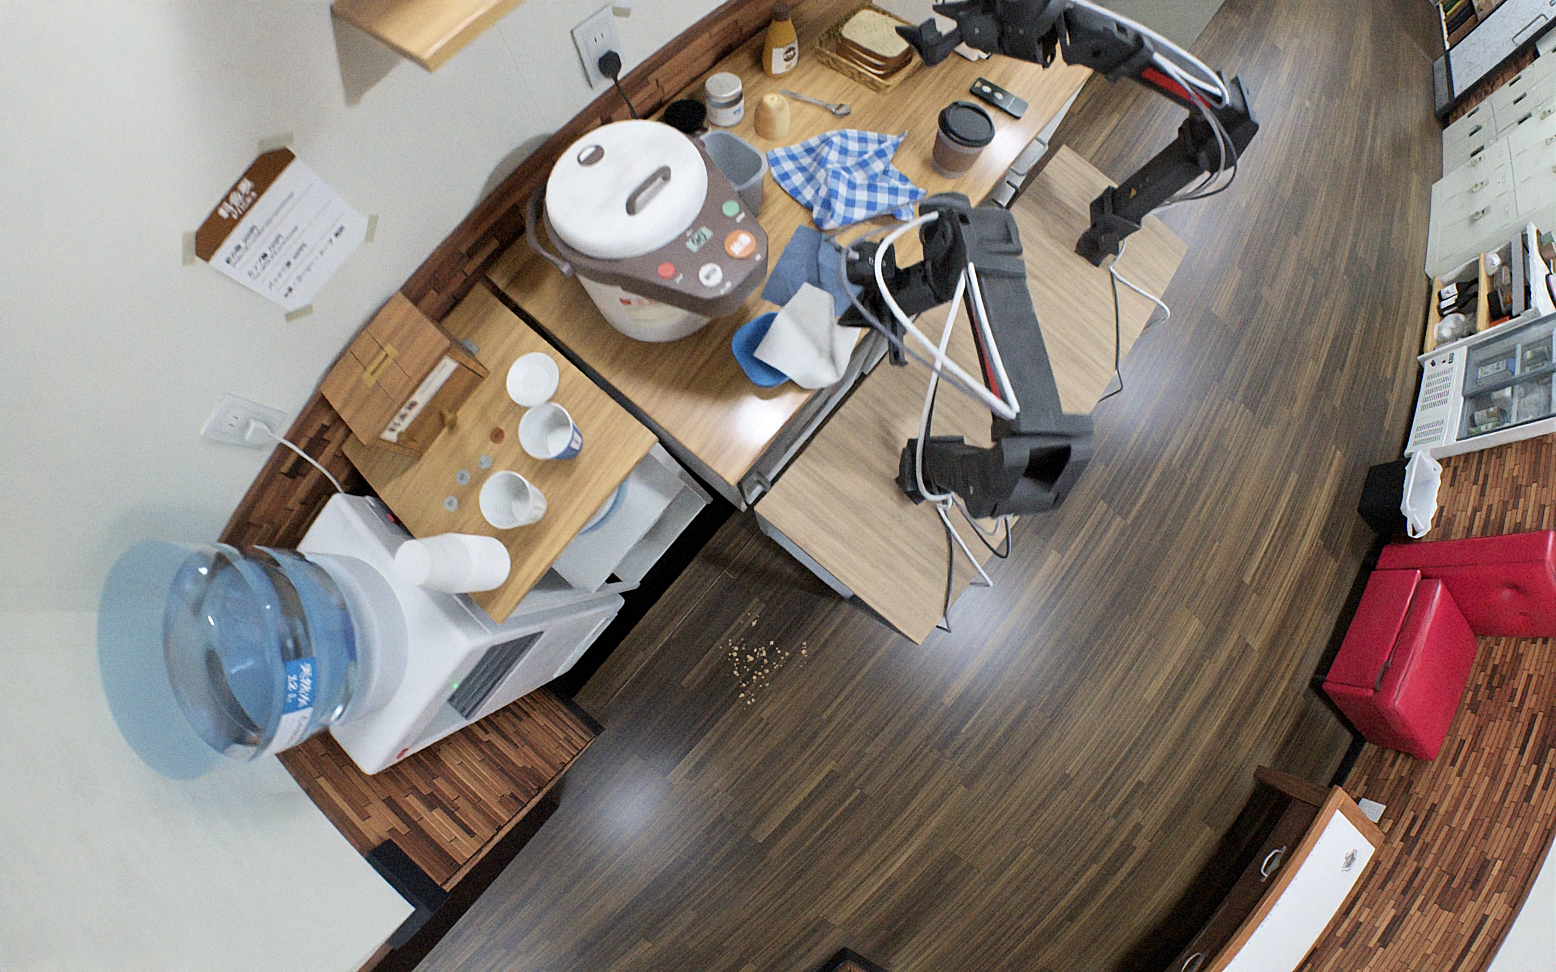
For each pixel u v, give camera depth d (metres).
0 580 0.324
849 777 1.539
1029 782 1.524
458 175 0.684
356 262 0.635
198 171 0.372
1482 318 1.398
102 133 0.260
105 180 0.288
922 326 0.940
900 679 1.588
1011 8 0.505
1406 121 2.062
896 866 1.484
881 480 0.897
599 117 0.816
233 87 0.349
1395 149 2.004
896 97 0.955
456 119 0.613
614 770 1.543
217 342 0.511
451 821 0.792
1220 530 1.650
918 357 0.458
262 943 0.362
